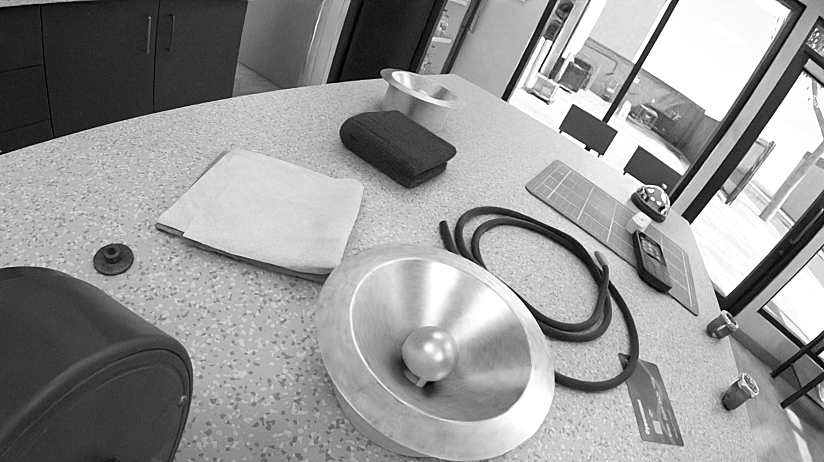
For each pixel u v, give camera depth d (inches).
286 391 7.07
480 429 5.72
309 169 13.46
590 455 8.20
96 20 33.62
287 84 110.40
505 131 26.39
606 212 21.55
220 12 48.53
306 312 8.76
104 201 8.65
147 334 3.01
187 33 46.15
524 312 8.48
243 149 12.94
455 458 5.25
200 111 13.92
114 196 8.93
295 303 8.84
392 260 8.14
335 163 14.42
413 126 16.76
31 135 33.91
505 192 18.09
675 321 14.97
